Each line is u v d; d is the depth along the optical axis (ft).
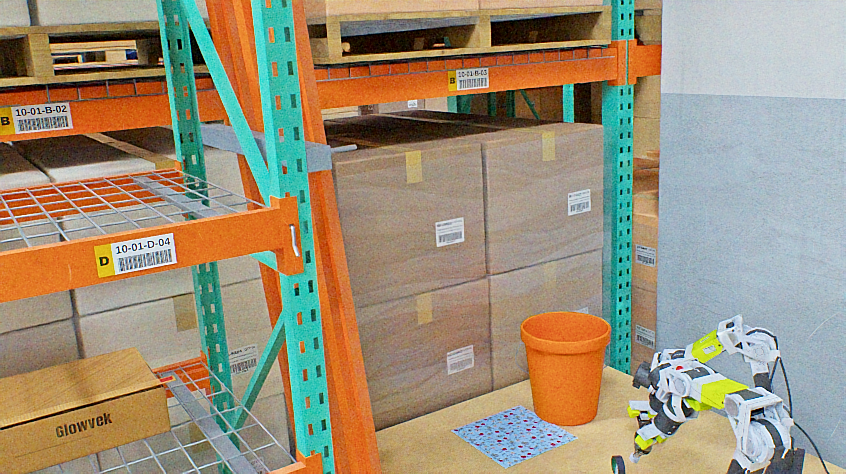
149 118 6.181
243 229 3.956
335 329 4.831
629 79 8.880
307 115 4.452
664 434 5.783
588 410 7.413
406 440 7.350
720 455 6.792
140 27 5.799
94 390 4.845
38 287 3.491
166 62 5.486
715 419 7.413
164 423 4.877
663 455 6.843
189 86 5.652
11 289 3.434
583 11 8.046
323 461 4.475
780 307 8.145
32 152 7.253
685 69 8.640
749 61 7.953
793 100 7.620
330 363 5.411
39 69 5.491
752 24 7.852
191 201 4.493
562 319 7.900
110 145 7.446
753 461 4.978
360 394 4.941
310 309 4.256
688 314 9.213
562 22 8.728
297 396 4.361
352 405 4.998
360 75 7.096
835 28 7.149
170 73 5.447
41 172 5.948
